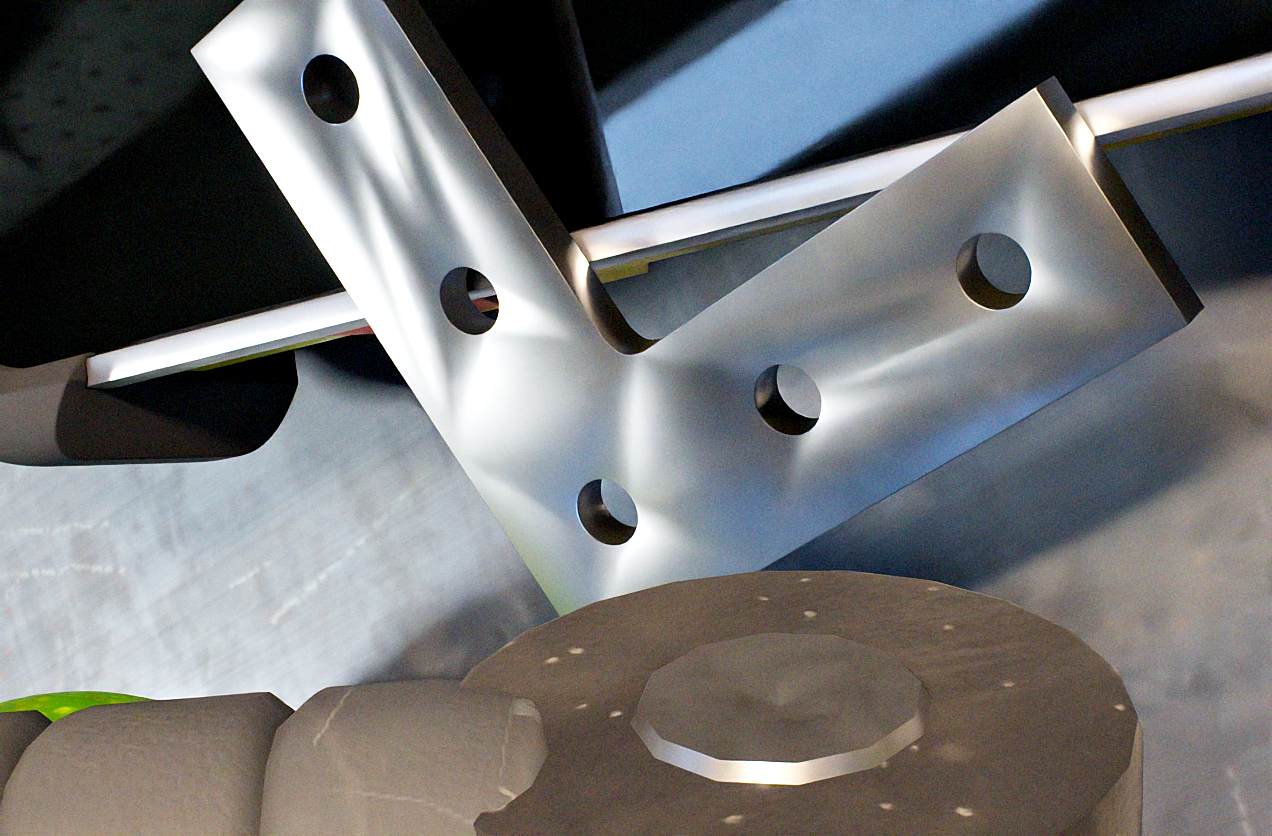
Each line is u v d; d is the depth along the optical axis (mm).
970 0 170
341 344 252
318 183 192
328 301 202
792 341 175
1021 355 167
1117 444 203
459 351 191
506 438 191
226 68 193
